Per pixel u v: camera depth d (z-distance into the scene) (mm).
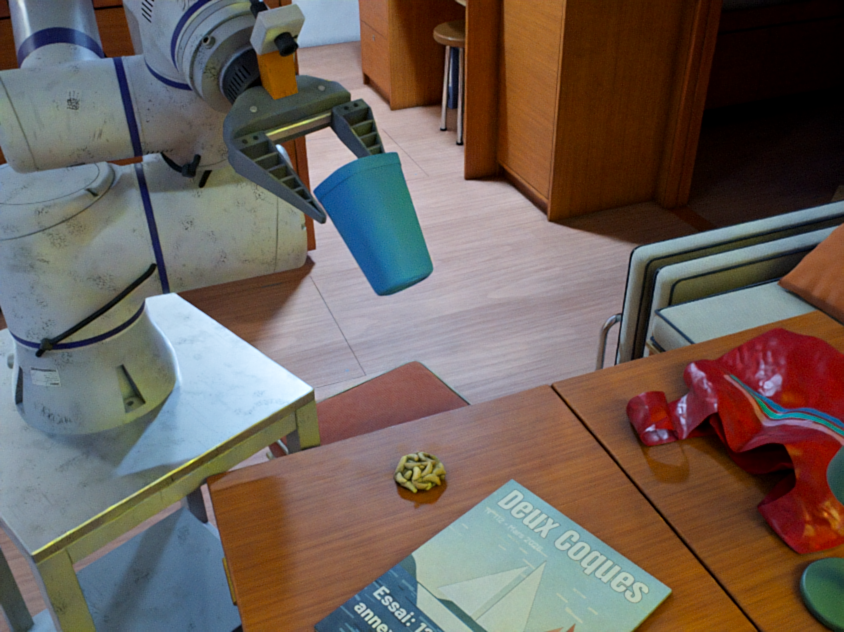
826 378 1076
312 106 708
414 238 642
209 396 1048
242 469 970
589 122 2860
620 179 3040
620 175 3031
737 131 3711
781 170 3358
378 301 2597
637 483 943
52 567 868
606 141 2928
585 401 1062
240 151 667
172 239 929
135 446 973
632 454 981
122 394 1019
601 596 810
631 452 984
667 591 813
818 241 1934
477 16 2991
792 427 977
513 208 3115
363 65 4258
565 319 2497
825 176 3304
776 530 871
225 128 681
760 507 884
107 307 931
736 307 1724
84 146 817
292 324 2498
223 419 1011
